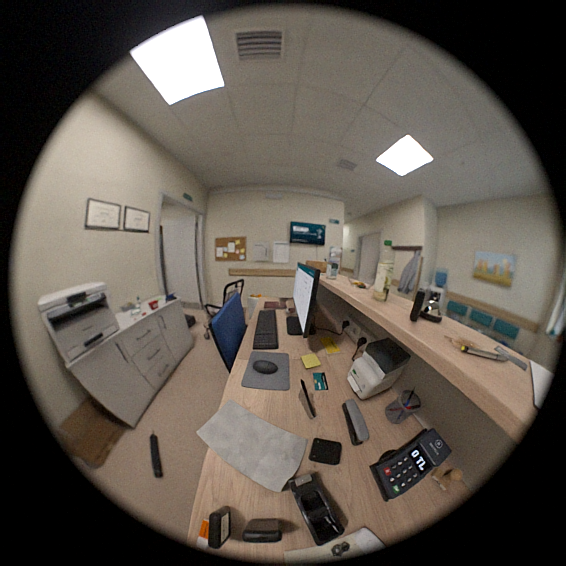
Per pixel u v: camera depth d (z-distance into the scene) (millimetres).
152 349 558
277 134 743
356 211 2748
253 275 2279
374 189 1536
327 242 2280
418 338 135
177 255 1851
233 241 2092
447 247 1086
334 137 710
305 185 1898
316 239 2173
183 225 1724
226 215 1954
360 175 1286
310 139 799
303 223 2077
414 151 438
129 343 354
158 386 475
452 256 1002
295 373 409
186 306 2129
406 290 1497
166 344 738
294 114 476
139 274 703
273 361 465
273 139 818
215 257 2116
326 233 2233
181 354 919
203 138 587
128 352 324
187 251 1867
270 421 214
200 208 1665
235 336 605
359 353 497
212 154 890
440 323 157
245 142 818
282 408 260
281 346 572
